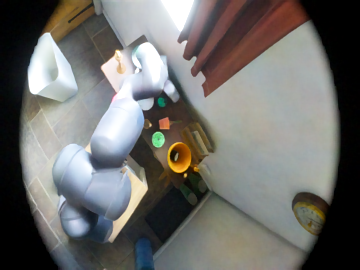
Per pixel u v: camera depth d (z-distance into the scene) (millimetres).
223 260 1078
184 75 845
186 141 919
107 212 339
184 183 1799
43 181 1339
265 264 842
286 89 386
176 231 1731
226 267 1018
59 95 1236
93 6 1379
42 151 1343
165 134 930
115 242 1554
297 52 308
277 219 817
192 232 1562
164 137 928
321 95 305
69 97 1410
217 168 1240
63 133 1415
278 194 683
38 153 1328
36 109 1323
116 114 364
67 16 1216
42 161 1341
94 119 1513
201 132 889
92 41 1504
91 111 1504
